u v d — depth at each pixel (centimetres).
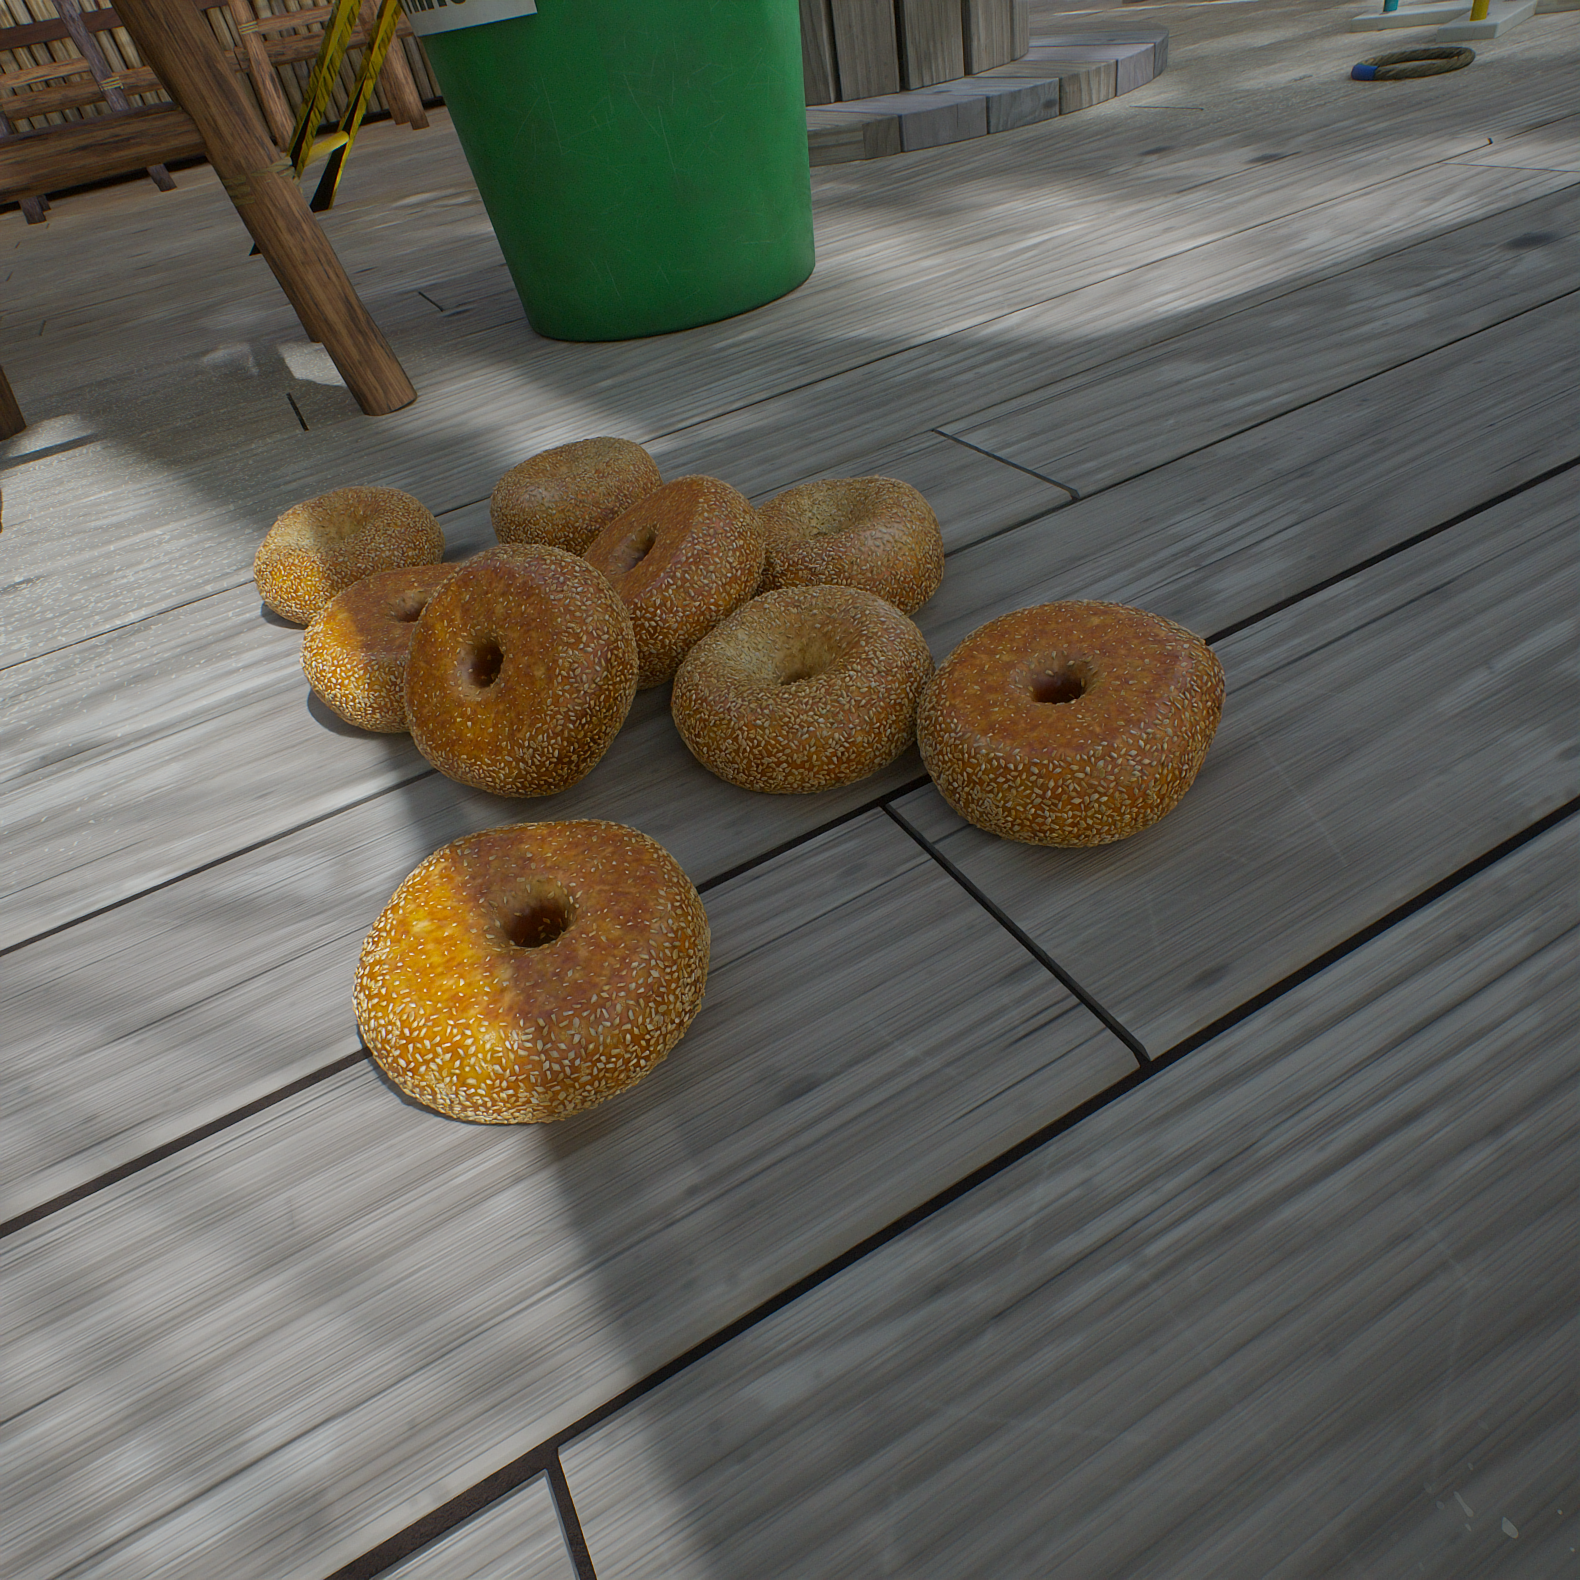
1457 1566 18.9
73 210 277.4
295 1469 23.6
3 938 40.6
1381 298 68.4
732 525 42.6
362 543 54.8
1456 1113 25.4
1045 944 31.7
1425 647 39.6
